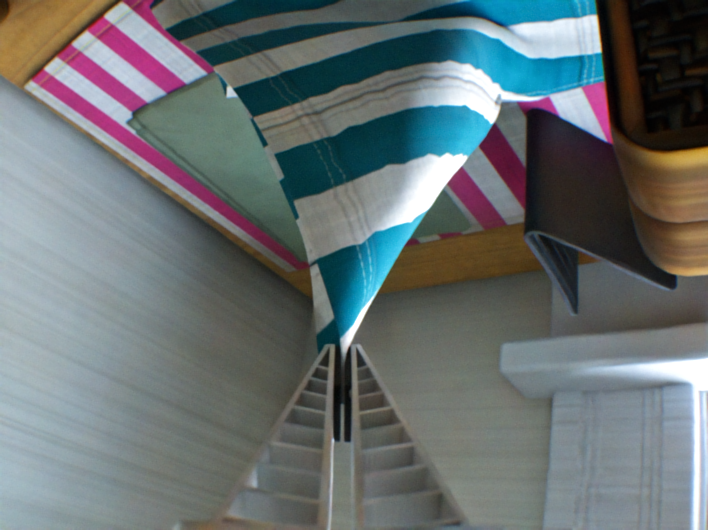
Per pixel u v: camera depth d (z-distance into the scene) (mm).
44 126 471
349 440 176
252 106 233
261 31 276
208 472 579
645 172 162
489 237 496
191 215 590
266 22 286
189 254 585
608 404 454
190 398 571
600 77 301
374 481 122
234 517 108
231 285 625
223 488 592
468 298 598
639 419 435
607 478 433
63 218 482
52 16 353
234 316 624
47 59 391
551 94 312
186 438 562
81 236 494
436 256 541
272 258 596
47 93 419
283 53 256
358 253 201
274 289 675
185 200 535
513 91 307
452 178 430
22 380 444
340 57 250
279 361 671
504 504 493
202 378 584
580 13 277
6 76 413
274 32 274
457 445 543
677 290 452
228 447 602
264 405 647
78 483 472
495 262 529
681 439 405
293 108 231
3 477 424
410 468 124
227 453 600
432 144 232
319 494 116
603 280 497
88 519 475
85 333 490
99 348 500
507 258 519
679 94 158
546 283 550
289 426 145
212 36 278
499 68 293
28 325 451
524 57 299
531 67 304
